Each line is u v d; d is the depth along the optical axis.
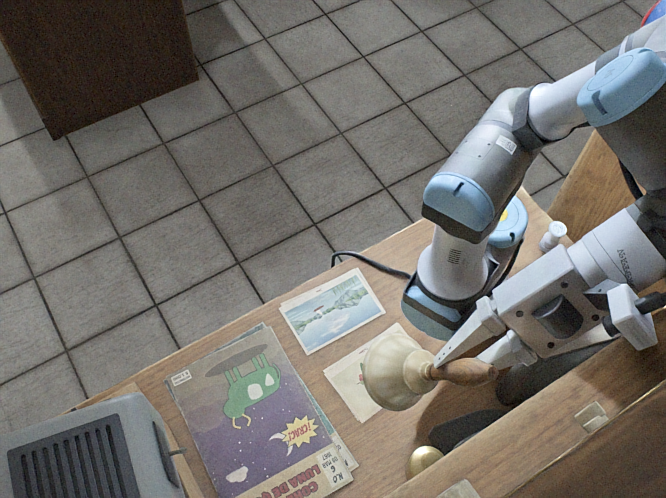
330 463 0.899
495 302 0.557
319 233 2.067
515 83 2.425
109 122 2.279
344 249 2.040
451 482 0.470
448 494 0.389
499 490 0.468
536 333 0.547
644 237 0.489
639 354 0.525
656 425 0.151
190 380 0.955
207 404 0.937
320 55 2.474
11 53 1.897
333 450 0.909
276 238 2.054
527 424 0.493
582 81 0.593
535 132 0.652
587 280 0.510
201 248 2.028
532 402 0.502
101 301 1.927
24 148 2.211
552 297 0.527
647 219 0.479
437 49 2.507
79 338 1.866
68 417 0.619
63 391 1.786
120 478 0.594
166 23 2.117
